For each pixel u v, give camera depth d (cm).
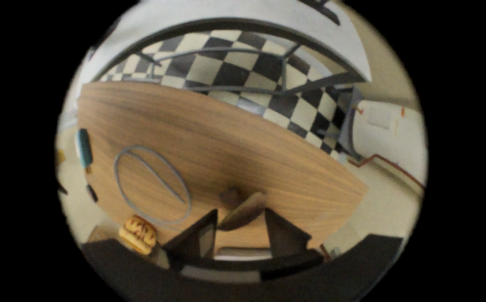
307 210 14.2
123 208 11.9
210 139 9.2
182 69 63.7
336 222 19.1
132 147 8.0
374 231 31.7
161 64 56.3
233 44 59.3
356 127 52.5
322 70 64.7
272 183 11.4
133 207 11.3
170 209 11.9
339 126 92.3
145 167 9.5
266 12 6.8
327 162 11.2
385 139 27.8
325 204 14.4
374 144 38.5
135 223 10.3
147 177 9.9
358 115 48.9
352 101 52.9
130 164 9.1
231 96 77.2
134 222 10.4
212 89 62.6
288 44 54.6
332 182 12.6
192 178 10.4
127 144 8.3
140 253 9.8
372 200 49.0
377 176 50.8
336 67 49.6
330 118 88.4
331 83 26.0
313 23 6.9
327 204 14.6
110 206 11.8
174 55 48.1
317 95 79.5
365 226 44.4
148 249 9.5
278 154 10.2
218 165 10.1
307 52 54.2
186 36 49.6
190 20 6.7
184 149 9.2
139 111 7.3
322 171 11.6
